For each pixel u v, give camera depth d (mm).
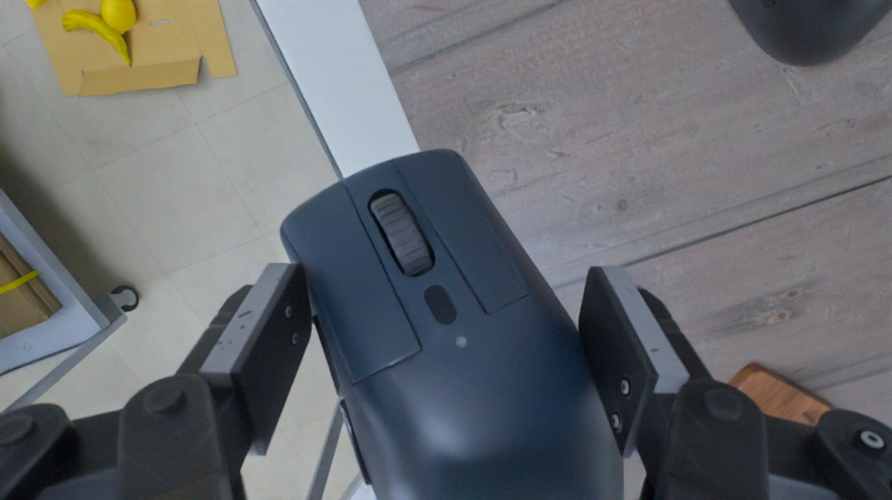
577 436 94
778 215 235
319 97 212
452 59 204
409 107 213
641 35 199
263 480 1553
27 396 877
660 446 74
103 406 1415
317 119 217
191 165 1086
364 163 226
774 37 183
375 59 205
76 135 1055
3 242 983
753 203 232
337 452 1493
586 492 93
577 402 96
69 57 980
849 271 249
